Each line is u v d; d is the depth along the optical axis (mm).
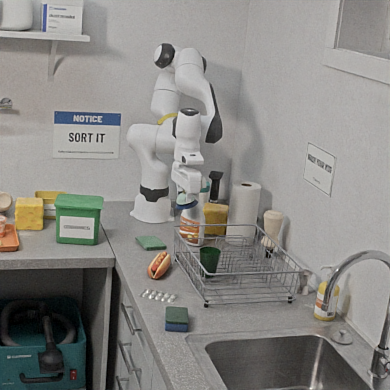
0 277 2883
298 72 2356
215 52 2831
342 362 1797
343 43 2090
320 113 2199
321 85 2191
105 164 2854
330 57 2107
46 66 2655
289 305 2077
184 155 2277
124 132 2832
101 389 2520
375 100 1879
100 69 2719
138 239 2458
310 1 2263
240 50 2859
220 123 2373
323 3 2173
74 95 2723
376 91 1874
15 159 2739
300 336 1898
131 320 2257
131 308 2257
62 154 2785
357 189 1974
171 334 1834
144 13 2696
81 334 2659
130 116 2817
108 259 2312
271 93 2585
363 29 2094
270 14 2592
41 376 2559
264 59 2651
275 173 2549
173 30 2751
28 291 2940
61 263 2268
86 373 2888
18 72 2631
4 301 2849
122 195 2920
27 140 2728
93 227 2370
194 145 2298
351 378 1748
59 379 2530
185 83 2469
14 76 2632
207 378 1633
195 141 2299
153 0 2689
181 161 2296
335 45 2089
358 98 1968
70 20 2455
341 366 1800
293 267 2373
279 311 2031
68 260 2272
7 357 2491
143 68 2767
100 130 2798
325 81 2165
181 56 2524
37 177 2789
